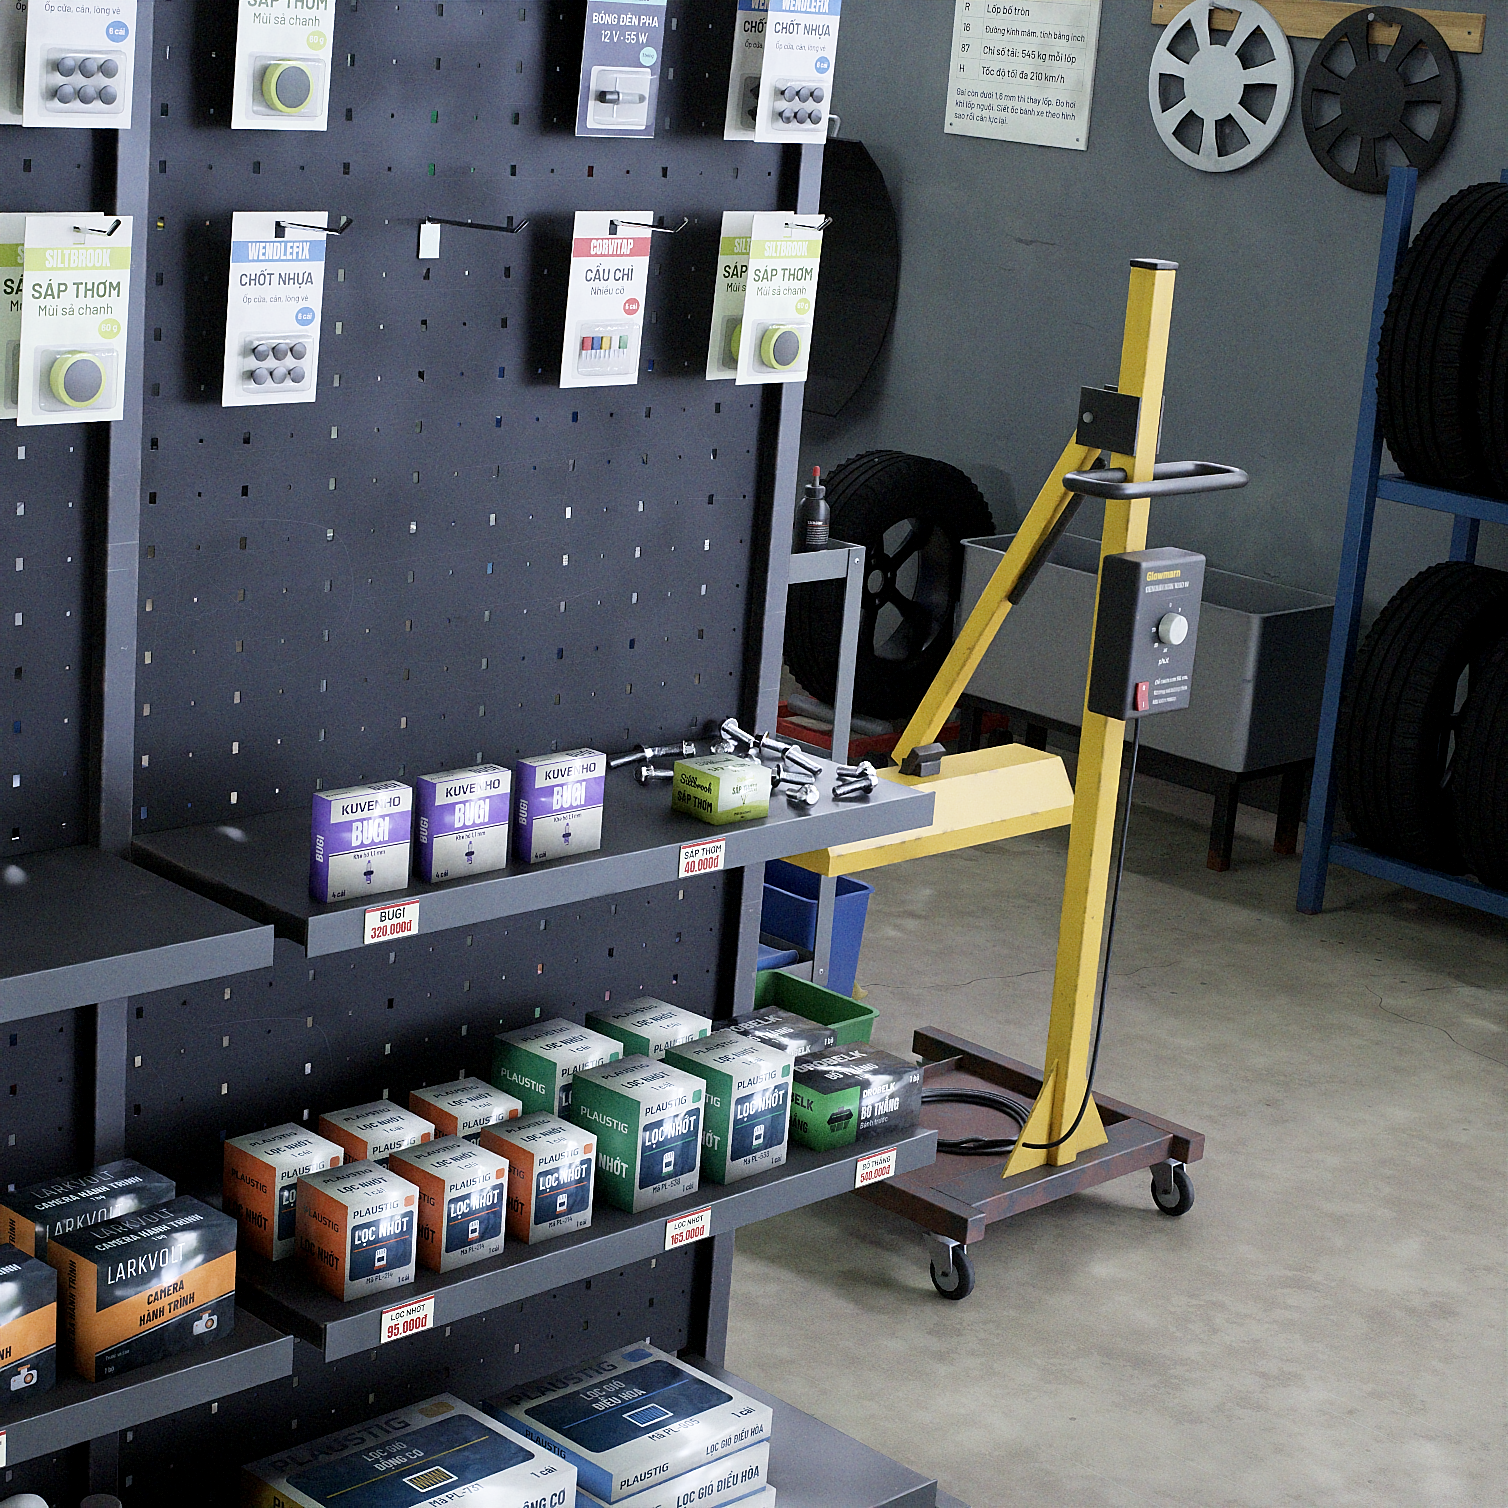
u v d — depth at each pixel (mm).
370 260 2846
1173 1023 5332
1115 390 4079
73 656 2715
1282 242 6564
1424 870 5875
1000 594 4222
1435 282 5572
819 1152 3152
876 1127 3205
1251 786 6813
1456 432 5610
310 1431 3152
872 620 7050
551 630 3126
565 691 3161
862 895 5219
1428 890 5859
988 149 7127
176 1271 2568
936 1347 3988
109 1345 2528
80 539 2691
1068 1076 4243
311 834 2659
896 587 7522
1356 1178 4684
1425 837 5830
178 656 2798
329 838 2640
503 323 7232
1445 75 6173
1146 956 5694
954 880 6081
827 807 3089
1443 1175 4724
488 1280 2792
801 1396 3820
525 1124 2914
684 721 3299
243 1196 2806
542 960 3231
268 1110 3007
